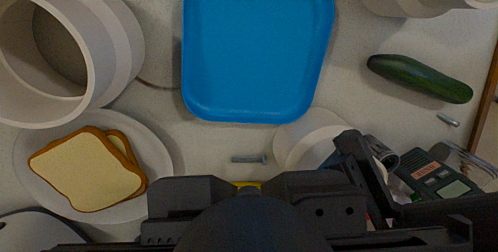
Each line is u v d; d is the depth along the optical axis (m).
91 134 0.274
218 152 0.354
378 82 0.347
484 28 0.337
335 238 0.095
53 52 0.256
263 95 0.322
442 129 0.416
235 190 0.160
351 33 0.306
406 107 0.378
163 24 0.264
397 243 0.092
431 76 0.316
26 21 0.231
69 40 0.254
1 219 0.318
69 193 0.305
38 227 0.312
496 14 0.330
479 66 0.367
